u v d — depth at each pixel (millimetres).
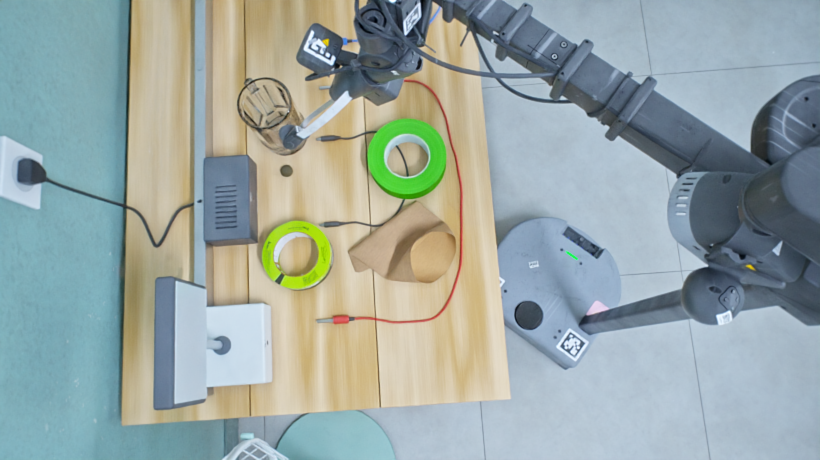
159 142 1148
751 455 1668
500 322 1065
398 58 747
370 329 1069
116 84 1183
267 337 1043
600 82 653
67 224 990
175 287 817
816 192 374
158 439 1250
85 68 1077
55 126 977
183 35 1189
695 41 1904
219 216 1060
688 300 506
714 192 466
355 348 1064
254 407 1050
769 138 637
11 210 859
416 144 1132
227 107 1157
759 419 1685
